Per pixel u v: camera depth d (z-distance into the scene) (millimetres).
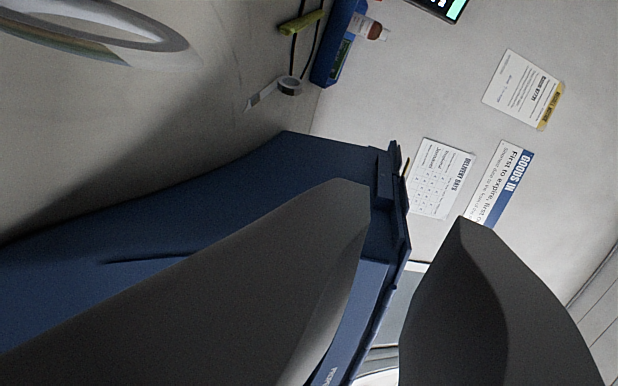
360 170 422
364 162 454
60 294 205
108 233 202
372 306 296
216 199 237
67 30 144
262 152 331
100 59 152
